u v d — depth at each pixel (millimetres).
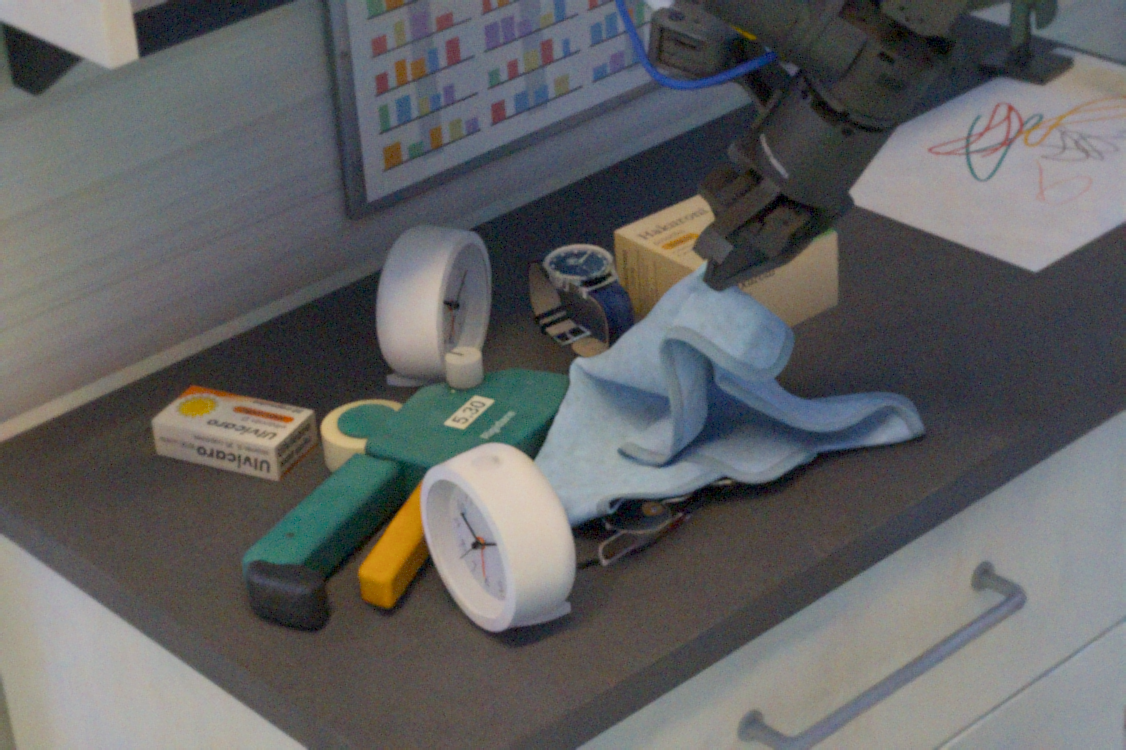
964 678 1539
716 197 1321
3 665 1591
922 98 1896
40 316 1554
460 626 1357
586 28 1771
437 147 1715
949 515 1457
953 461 1465
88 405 1584
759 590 1368
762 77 1316
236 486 1492
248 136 1615
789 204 1320
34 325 1553
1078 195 1742
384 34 1651
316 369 1605
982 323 1600
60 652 1515
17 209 1517
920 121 1860
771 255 1316
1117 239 1685
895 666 1484
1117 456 1573
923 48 1250
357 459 1447
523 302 1663
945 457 1469
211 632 1367
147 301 1605
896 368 1559
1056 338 1578
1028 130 1835
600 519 1437
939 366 1558
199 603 1391
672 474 1438
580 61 1778
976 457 1467
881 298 1636
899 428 1479
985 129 1841
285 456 1494
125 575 1419
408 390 1575
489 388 1502
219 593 1398
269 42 1602
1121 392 1538
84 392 1591
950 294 1635
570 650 1332
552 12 1744
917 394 1531
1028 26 1916
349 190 1679
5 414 1560
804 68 1263
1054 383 1532
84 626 1474
